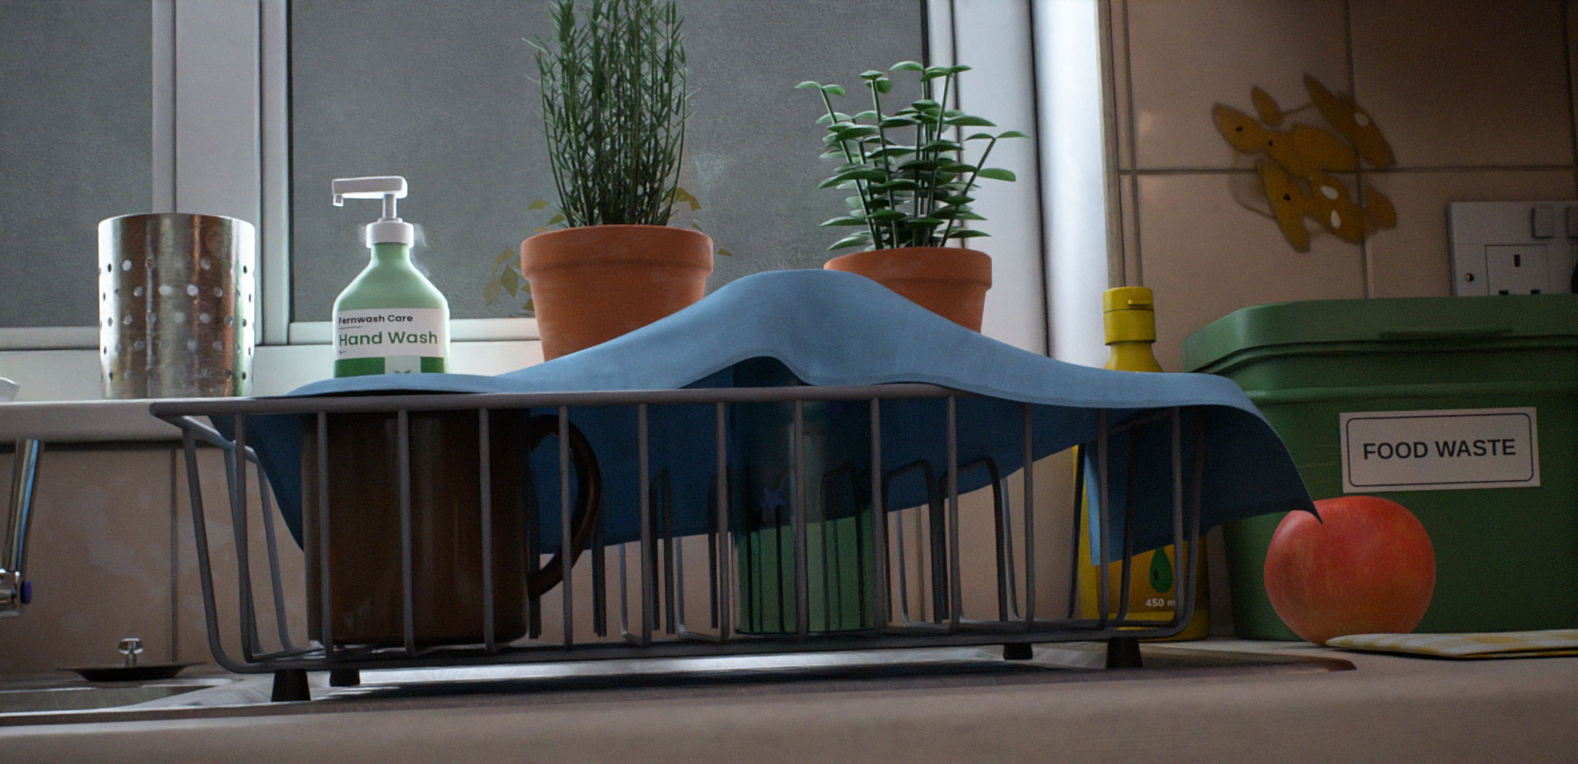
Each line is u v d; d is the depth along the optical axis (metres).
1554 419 1.111
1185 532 0.929
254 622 0.900
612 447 0.906
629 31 1.340
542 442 0.890
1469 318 1.099
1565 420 1.111
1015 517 1.287
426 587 0.778
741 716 0.648
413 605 0.776
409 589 0.761
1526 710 0.677
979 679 0.716
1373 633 0.981
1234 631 1.293
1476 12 1.363
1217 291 1.320
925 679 0.714
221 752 0.627
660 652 0.819
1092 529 1.069
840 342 0.813
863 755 0.649
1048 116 1.483
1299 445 1.103
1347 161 1.338
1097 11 1.332
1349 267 1.332
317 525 0.793
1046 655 1.053
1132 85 1.330
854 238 1.399
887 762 0.650
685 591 1.258
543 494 1.025
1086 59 1.374
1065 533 1.290
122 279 1.308
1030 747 0.656
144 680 1.074
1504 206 1.340
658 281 1.314
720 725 0.646
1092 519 1.069
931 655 1.113
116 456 1.227
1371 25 1.354
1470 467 1.105
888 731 0.651
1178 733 0.662
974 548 1.282
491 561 0.765
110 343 1.311
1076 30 1.398
